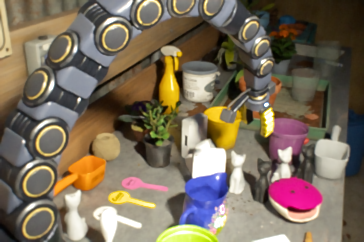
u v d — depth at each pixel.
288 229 1.003
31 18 1.178
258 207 1.076
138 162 1.259
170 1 0.578
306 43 2.582
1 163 0.567
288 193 1.005
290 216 1.004
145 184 1.151
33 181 0.552
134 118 1.320
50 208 0.577
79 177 1.093
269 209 1.070
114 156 1.252
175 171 1.219
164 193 1.119
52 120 0.550
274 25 2.993
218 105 1.636
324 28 3.222
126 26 0.556
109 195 1.101
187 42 1.989
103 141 1.229
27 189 0.550
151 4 0.557
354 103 3.360
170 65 1.504
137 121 1.360
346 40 3.202
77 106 0.578
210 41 2.346
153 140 1.245
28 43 0.985
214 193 0.989
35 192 0.560
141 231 0.981
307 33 2.819
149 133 1.257
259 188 1.084
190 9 0.605
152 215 1.035
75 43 0.544
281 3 3.258
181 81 1.907
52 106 0.548
